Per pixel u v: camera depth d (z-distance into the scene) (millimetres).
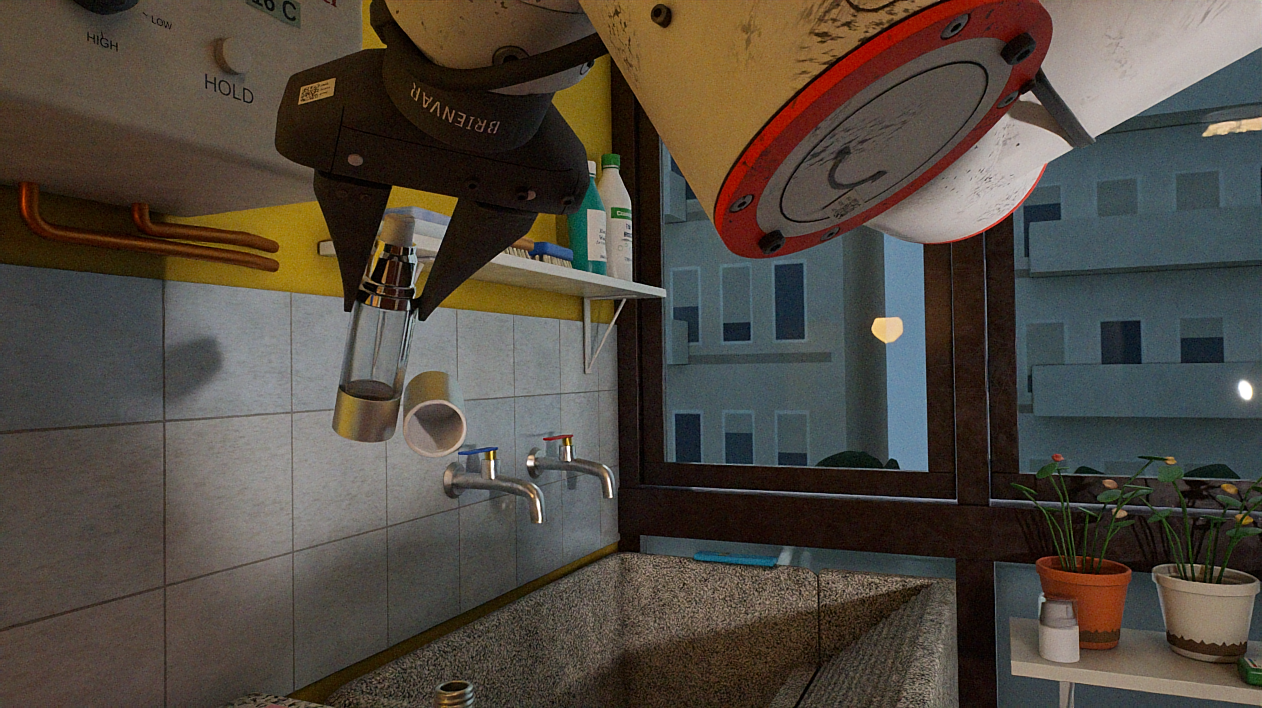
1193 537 1250
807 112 151
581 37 270
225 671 810
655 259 1649
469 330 1196
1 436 633
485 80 262
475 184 340
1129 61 223
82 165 581
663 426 1638
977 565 1378
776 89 153
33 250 664
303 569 903
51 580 664
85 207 703
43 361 662
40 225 633
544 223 1417
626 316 1654
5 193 646
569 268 1204
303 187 660
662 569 1536
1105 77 227
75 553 681
